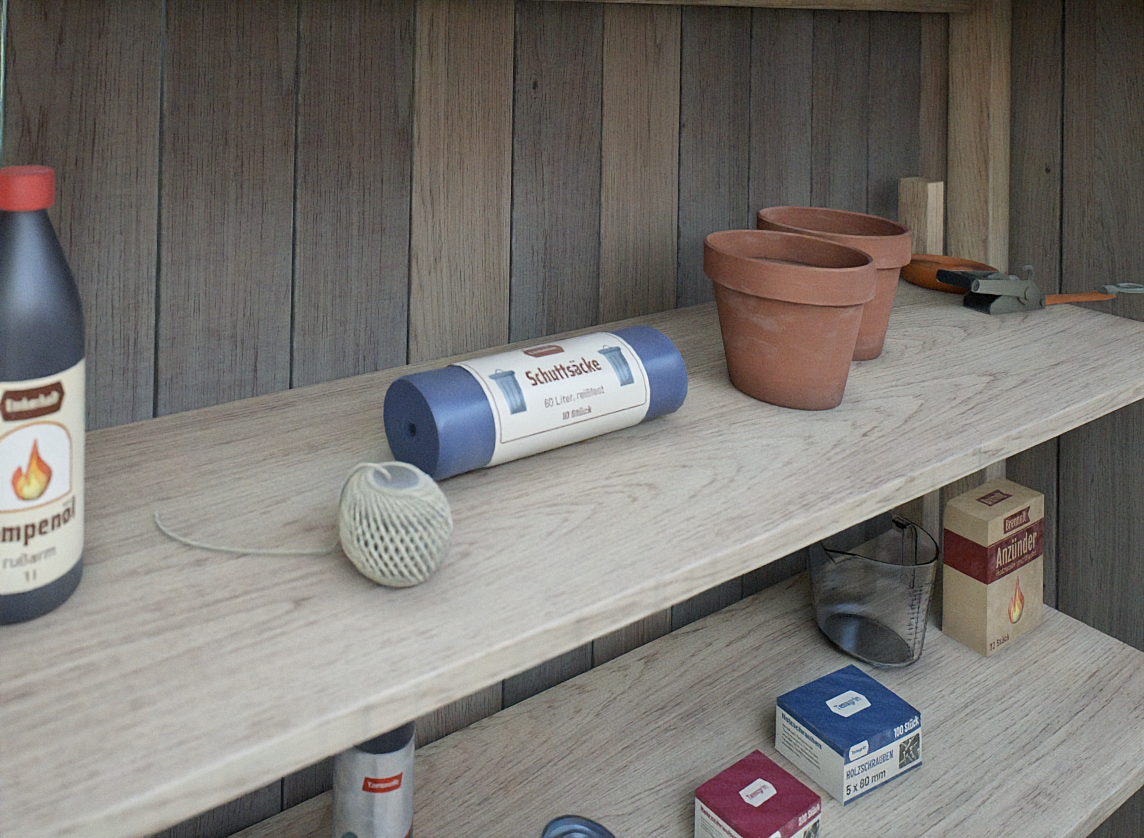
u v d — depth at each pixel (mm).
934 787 846
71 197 754
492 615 511
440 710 939
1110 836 1264
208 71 813
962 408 799
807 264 879
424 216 928
